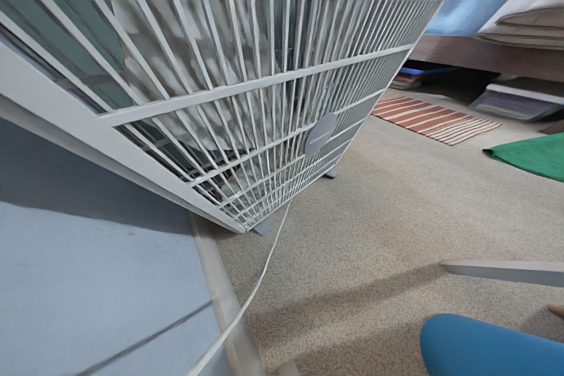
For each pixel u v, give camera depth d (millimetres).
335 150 386
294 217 439
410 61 1260
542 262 230
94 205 153
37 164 126
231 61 110
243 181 256
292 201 477
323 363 255
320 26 102
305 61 115
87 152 71
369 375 246
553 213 448
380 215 444
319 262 359
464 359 207
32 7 157
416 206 464
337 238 398
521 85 827
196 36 89
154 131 315
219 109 96
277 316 295
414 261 360
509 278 254
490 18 715
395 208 460
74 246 118
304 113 165
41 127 57
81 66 203
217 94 87
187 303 194
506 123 822
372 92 261
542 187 515
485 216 441
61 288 98
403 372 248
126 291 134
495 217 439
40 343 80
